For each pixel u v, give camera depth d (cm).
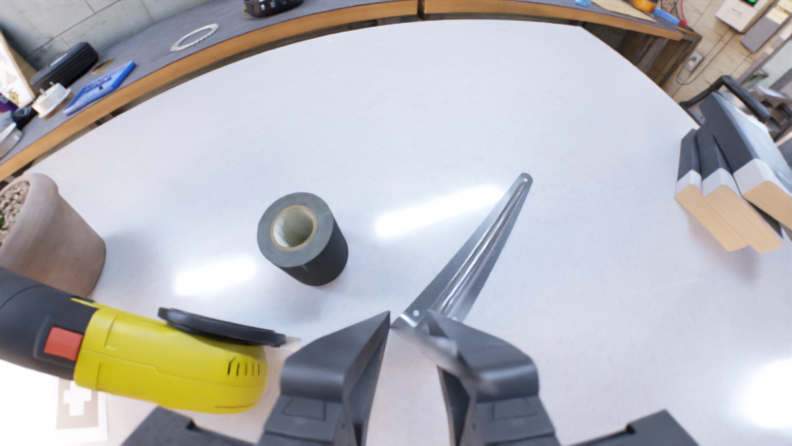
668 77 117.9
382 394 13.9
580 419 12.2
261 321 15.9
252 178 22.0
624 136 25.6
